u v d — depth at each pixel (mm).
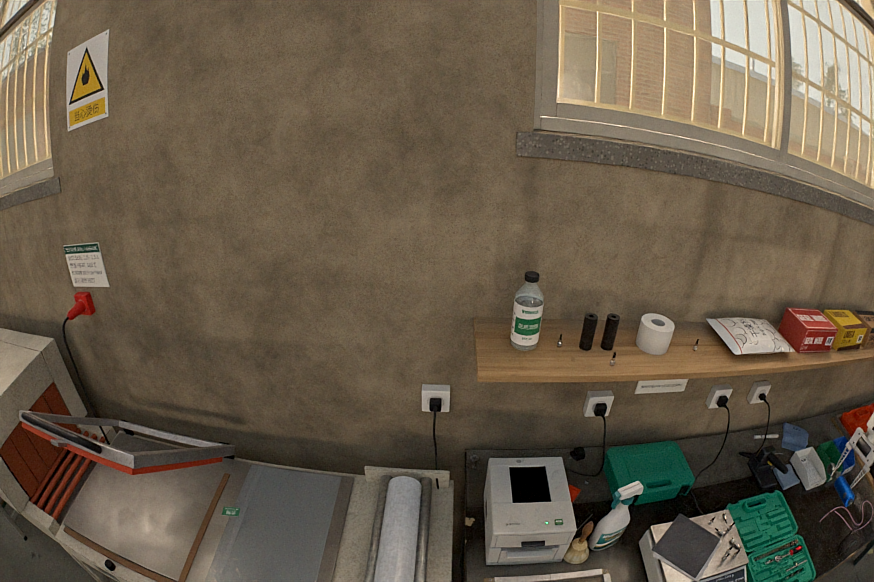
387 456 1473
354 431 1421
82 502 969
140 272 1169
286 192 1045
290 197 1051
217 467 1256
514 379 965
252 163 1009
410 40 862
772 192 951
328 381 1322
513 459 1136
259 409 1403
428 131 966
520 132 951
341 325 1223
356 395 1343
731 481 1158
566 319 1183
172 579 838
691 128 999
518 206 1042
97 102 893
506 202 1039
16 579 903
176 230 1099
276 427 1439
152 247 1127
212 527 1037
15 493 782
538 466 1112
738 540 844
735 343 985
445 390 1280
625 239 1065
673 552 865
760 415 1363
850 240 983
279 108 942
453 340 1230
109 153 979
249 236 1104
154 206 1064
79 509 937
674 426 1378
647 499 1133
